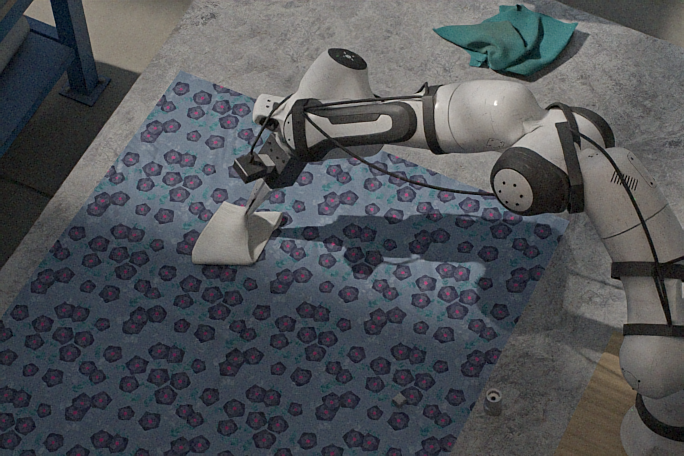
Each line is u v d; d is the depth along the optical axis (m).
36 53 3.971
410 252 3.044
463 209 3.091
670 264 2.485
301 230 3.074
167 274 3.030
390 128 2.653
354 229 3.073
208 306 2.993
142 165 3.157
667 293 2.487
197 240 3.061
